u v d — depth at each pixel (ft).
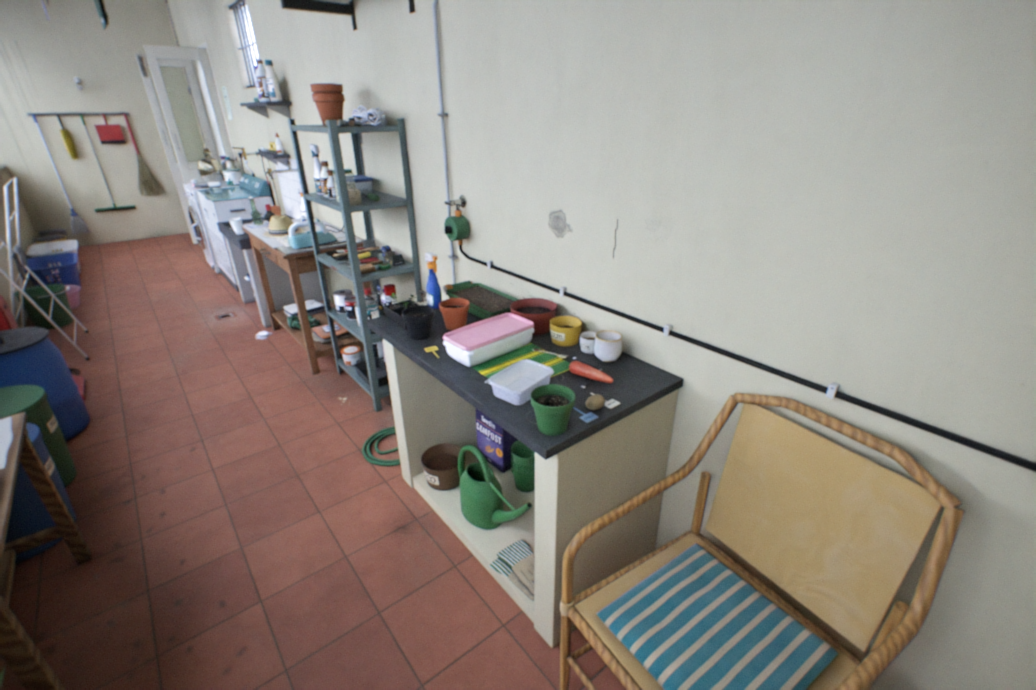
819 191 3.455
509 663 4.973
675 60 4.000
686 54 3.917
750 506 4.286
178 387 10.046
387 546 6.319
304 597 5.676
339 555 6.202
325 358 11.143
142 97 20.385
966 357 3.084
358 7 7.782
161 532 6.588
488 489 6.106
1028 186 2.678
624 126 4.553
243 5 12.528
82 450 8.213
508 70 5.542
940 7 2.748
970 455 3.211
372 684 4.812
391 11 7.075
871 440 3.451
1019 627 3.275
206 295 15.068
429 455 7.181
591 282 5.455
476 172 6.562
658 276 4.726
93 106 19.601
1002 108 2.672
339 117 8.279
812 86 3.315
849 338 3.570
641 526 5.434
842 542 3.684
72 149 19.495
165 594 5.743
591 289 5.486
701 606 3.910
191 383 10.187
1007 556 3.214
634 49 4.257
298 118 11.404
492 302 6.393
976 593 3.409
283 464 7.813
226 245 14.374
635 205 4.703
